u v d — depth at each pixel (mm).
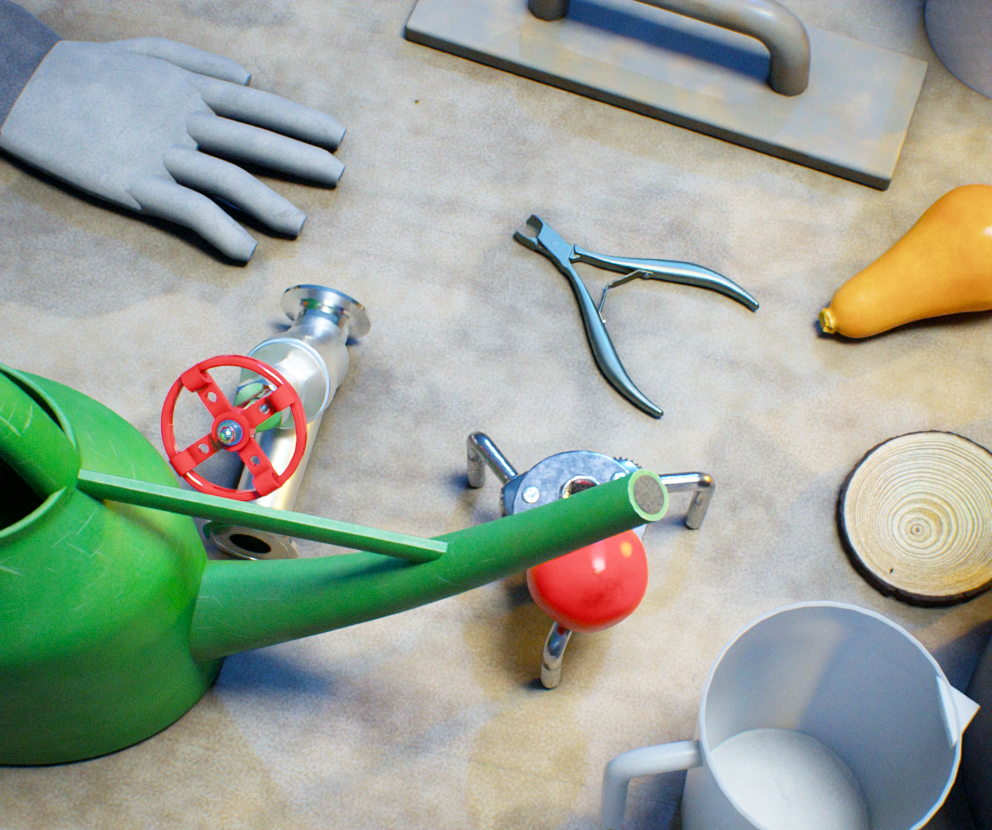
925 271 1006
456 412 1013
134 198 1047
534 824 916
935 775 807
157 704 898
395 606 816
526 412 1014
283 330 1033
